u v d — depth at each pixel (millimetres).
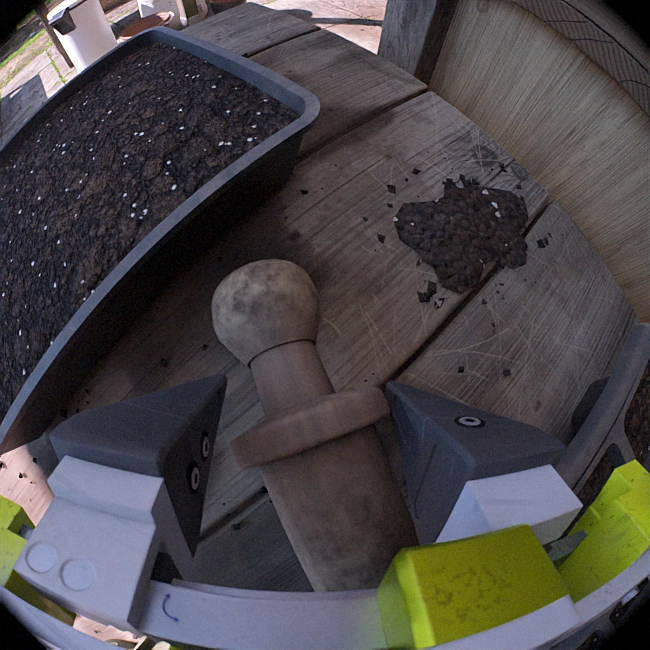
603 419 91
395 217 157
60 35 814
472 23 207
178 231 111
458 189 160
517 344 148
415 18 220
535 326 150
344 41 193
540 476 51
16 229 109
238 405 138
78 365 116
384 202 161
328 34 194
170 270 131
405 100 183
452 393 142
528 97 234
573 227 165
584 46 122
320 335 145
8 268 104
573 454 91
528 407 141
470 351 146
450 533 54
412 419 84
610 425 90
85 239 106
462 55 253
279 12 205
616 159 196
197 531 63
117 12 1473
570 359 147
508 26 181
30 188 114
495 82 252
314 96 114
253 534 124
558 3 106
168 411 67
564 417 140
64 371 107
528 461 53
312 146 165
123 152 117
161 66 132
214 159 115
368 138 170
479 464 52
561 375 145
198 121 121
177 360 139
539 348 148
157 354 139
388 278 152
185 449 63
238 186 120
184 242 122
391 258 154
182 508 55
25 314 99
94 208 110
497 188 167
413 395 95
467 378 143
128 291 113
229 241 153
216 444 134
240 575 120
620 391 93
